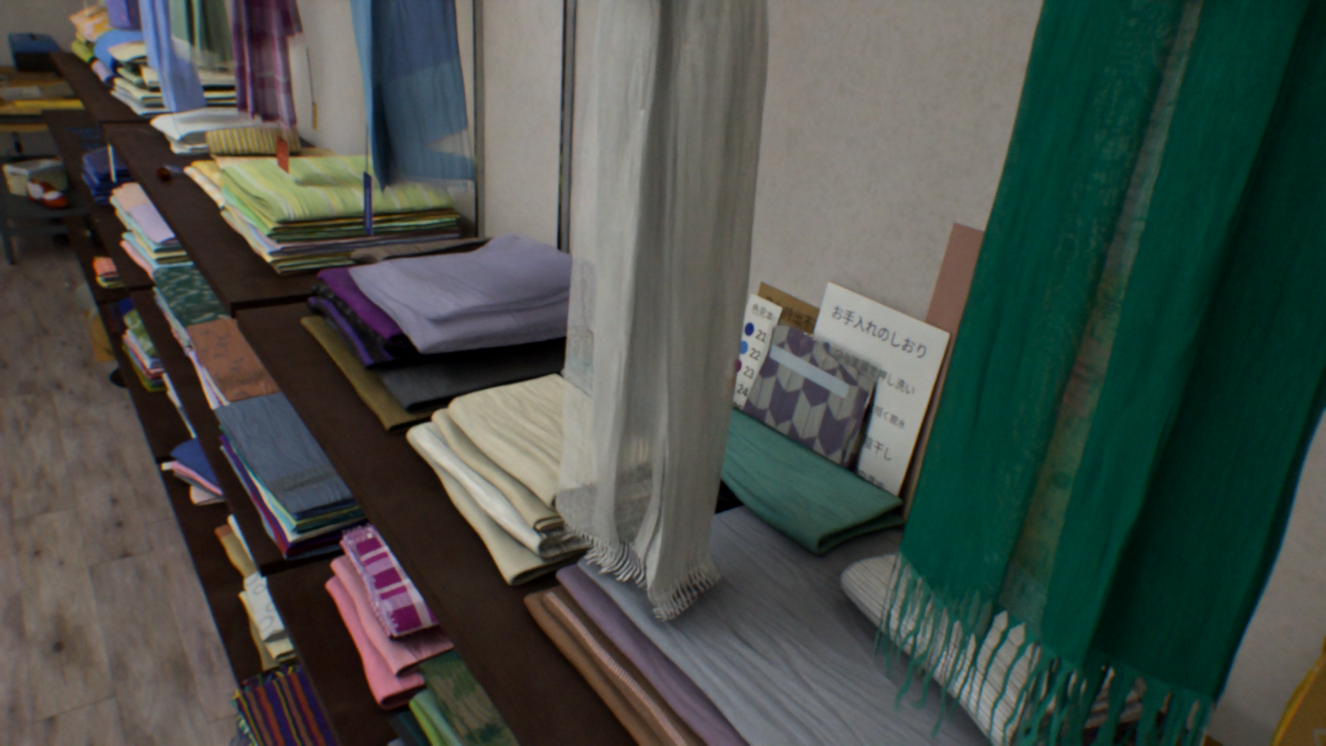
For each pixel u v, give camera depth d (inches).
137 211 96.06
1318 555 20.46
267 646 68.42
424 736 38.25
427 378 36.13
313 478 52.37
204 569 77.70
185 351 73.73
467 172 33.32
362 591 45.89
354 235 50.10
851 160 29.56
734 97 18.86
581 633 23.30
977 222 26.08
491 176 51.84
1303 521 20.58
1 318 160.00
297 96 81.59
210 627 93.64
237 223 54.11
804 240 31.94
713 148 18.81
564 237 45.57
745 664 21.60
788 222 32.45
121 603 96.08
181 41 59.08
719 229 19.80
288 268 48.23
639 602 23.25
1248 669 22.10
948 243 26.85
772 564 25.16
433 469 31.59
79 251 148.15
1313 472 20.25
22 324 158.34
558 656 23.65
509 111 48.68
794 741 19.57
